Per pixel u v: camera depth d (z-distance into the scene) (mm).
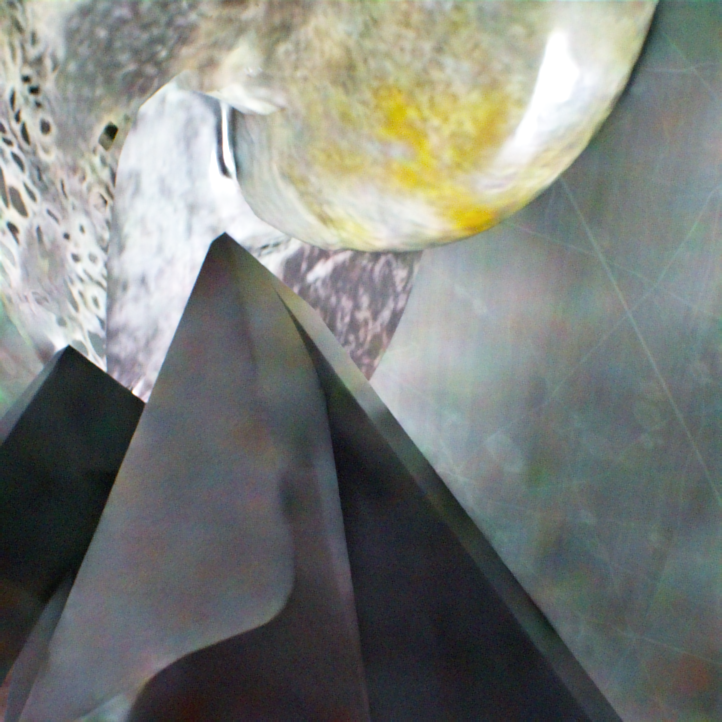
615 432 215
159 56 164
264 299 107
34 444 118
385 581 96
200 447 84
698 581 220
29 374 346
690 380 199
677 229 187
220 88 160
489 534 251
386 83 150
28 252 185
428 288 228
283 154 167
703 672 231
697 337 194
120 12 166
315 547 69
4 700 374
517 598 97
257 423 81
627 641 241
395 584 96
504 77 144
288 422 84
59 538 117
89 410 124
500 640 90
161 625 70
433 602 94
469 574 94
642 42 148
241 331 95
